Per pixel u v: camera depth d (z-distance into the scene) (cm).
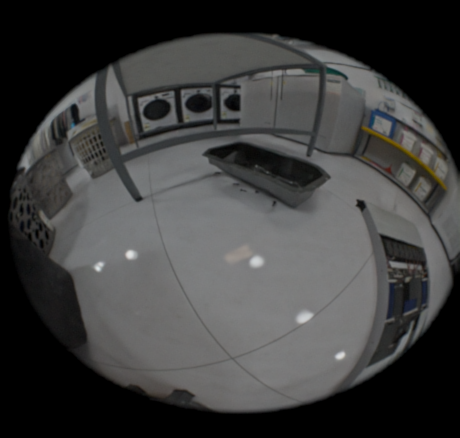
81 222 36.7
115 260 27.4
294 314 20.5
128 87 31.7
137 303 20.7
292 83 55.9
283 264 28.6
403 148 41.5
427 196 46.8
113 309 18.0
